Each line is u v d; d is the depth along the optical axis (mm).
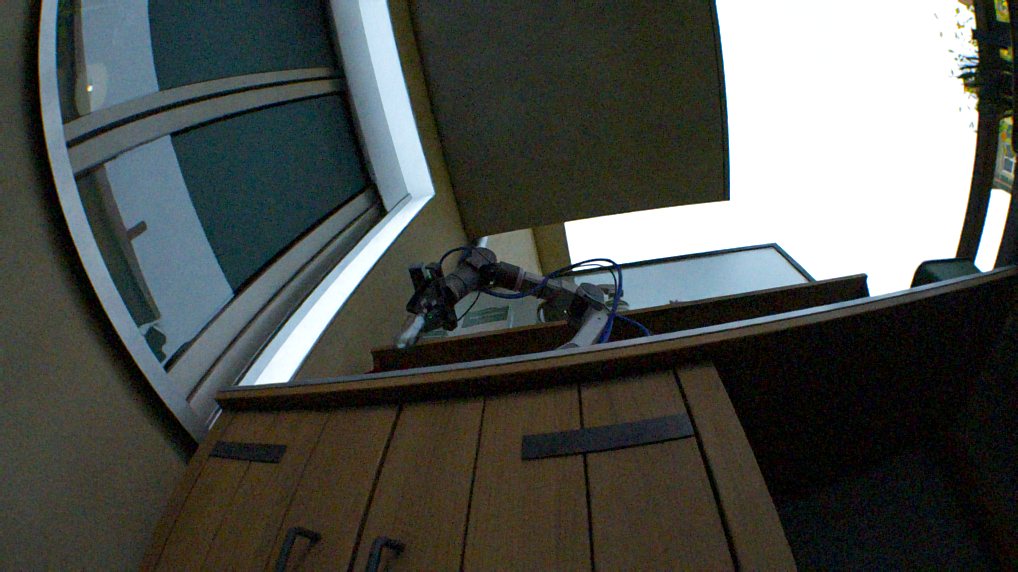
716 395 387
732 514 274
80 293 255
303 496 346
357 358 1046
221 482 361
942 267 477
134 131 450
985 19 268
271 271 981
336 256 1316
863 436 566
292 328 947
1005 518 347
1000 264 464
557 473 347
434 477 360
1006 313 423
